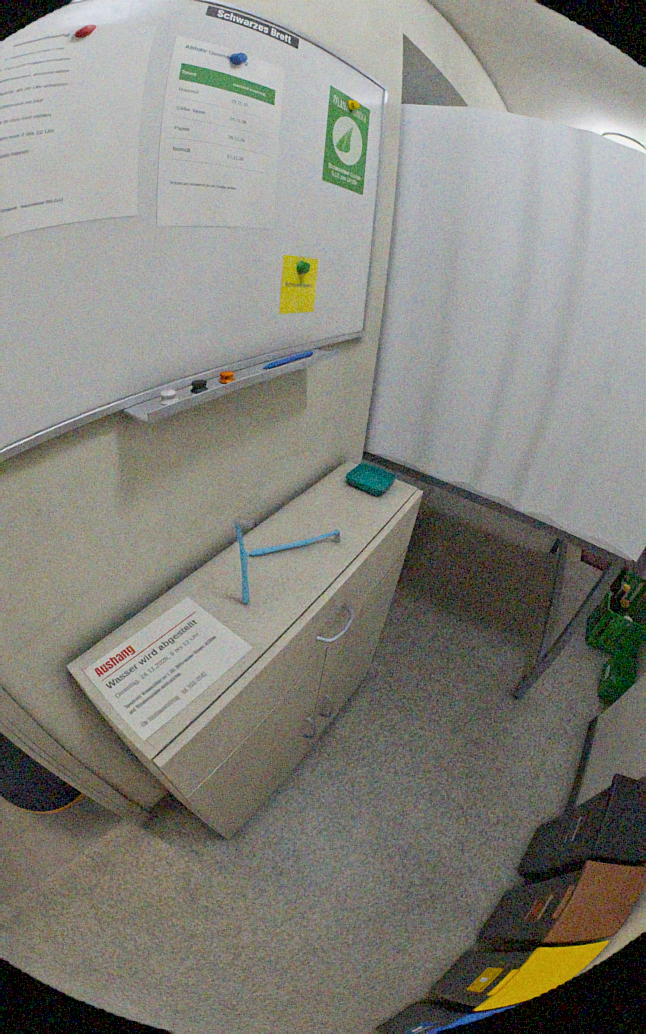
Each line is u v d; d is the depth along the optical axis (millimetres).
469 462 1039
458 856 824
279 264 551
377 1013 271
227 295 500
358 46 391
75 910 534
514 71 713
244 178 417
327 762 1133
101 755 639
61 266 300
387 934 606
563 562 1685
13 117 152
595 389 749
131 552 556
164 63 221
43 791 718
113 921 547
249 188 433
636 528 798
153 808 896
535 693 1331
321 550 745
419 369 997
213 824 676
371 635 1130
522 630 1610
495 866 767
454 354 908
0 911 362
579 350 721
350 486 934
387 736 1217
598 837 492
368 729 1240
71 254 302
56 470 406
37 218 251
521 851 794
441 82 696
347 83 433
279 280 568
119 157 277
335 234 624
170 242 389
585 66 368
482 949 479
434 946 537
